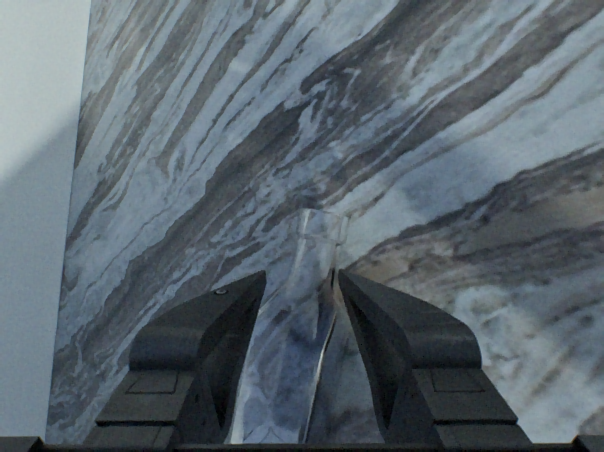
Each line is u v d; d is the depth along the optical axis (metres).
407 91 0.146
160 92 0.292
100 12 0.407
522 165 0.117
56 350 0.415
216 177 0.230
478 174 0.125
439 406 0.056
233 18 0.232
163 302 0.262
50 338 0.414
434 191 0.135
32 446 0.052
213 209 0.229
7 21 0.353
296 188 0.183
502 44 0.123
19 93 0.367
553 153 0.111
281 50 0.198
